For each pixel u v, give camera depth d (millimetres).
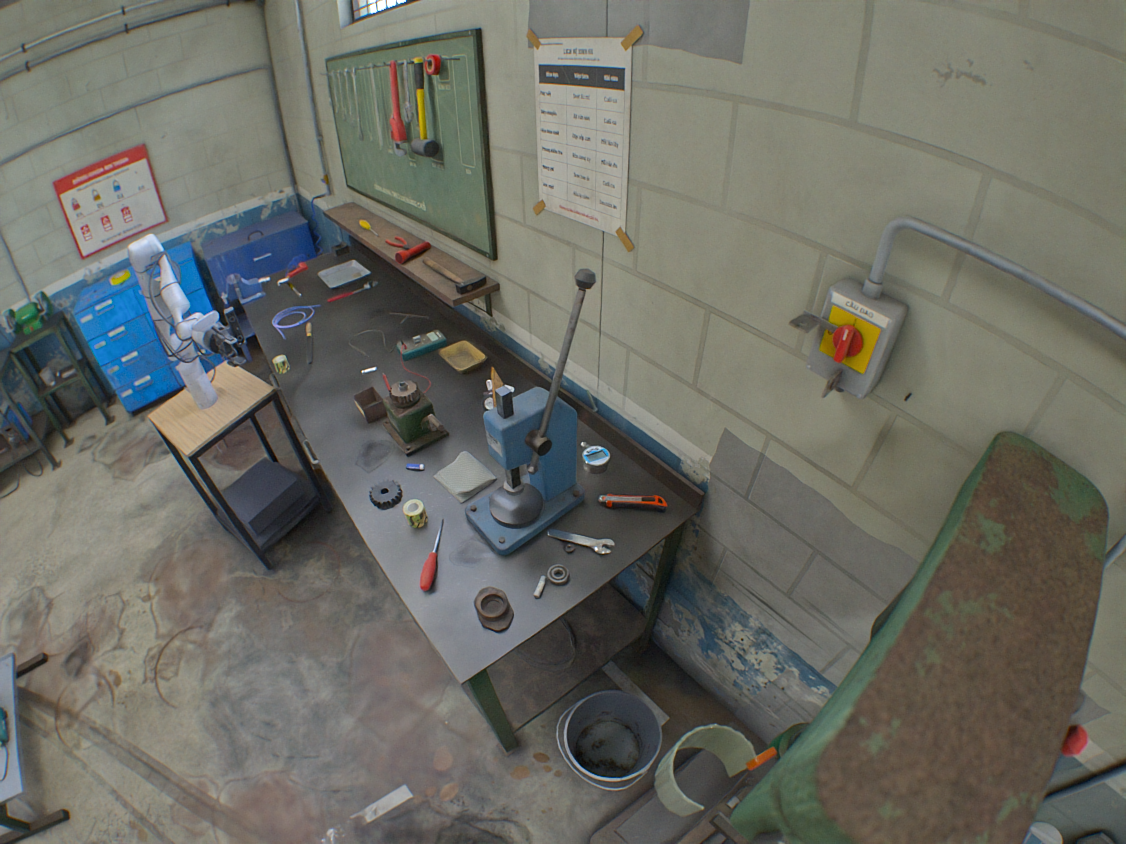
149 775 1255
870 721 286
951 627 332
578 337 1341
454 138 1346
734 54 641
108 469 2504
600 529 1186
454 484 1294
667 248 958
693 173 823
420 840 1246
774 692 1305
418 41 1245
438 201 1597
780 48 580
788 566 1061
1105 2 218
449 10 1095
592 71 869
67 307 2542
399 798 1353
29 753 1150
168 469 2518
